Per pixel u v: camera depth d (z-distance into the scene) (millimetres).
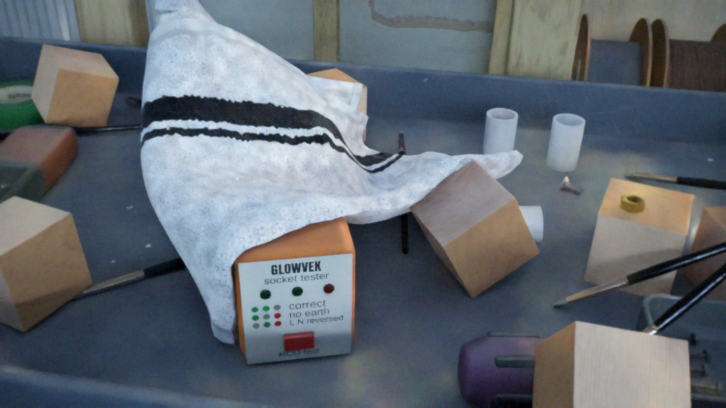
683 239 418
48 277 410
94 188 548
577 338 305
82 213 517
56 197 535
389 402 368
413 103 656
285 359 389
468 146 618
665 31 1588
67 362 389
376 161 570
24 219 412
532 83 628
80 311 425
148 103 439
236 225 360
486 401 352
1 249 385
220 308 374
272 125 473
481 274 433
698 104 611
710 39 1925
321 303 373
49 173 534
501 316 428
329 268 363
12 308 396
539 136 637
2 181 502
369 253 481
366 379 382
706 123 618
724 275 365
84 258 430
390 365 391
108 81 612
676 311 369
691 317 410
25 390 315
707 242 439
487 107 645
